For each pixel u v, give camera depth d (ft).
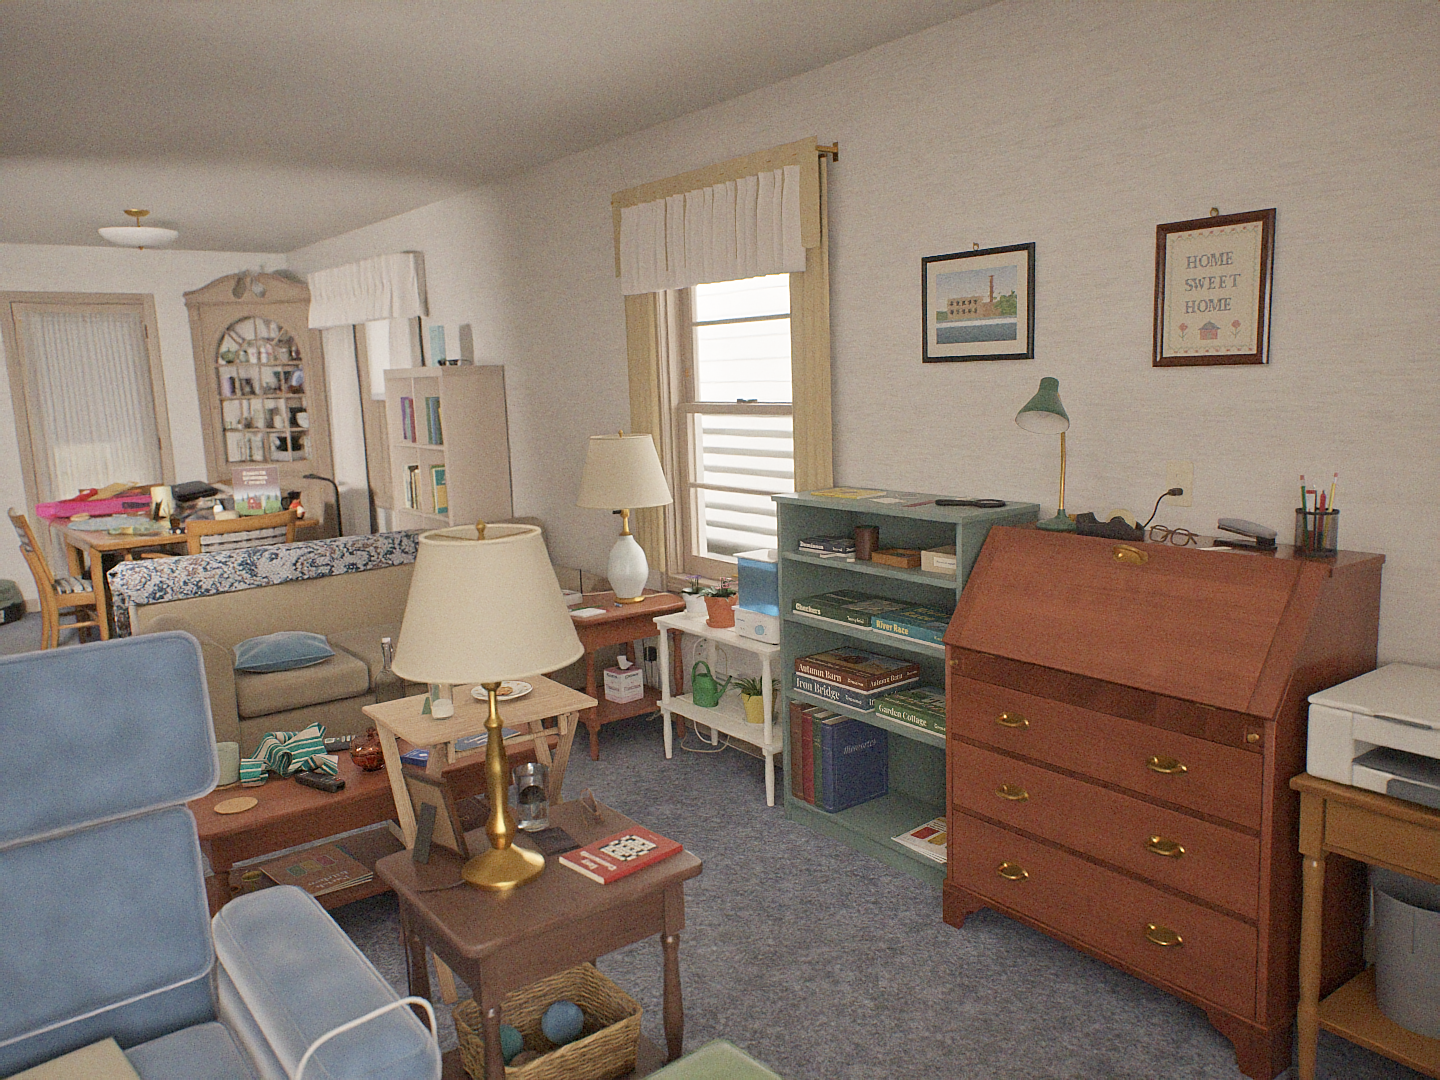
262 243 25.029
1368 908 8.250
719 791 12.873
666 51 10.925
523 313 17.710
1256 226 8.245
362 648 14.523
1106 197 9.225
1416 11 7.326
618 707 14.467
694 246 13.221
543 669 6.126
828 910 10.005
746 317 13.774
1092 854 8.404
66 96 12.037
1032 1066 7.753
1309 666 7.343
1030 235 9.859
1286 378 8.235
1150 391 9.112
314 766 10.087
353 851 10.621
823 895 10.287
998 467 10.449
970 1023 8.262
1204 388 8.743
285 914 6.078
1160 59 8.723
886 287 11.320
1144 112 8.876
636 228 14.278
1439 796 6.395
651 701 14.674
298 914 6.067
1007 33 9.811
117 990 5.918
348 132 14.057
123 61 10.789
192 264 26.077
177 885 6.110
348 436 23.775
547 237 16.789
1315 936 7.168
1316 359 8.052
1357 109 7.659
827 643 12.051
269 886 9.968
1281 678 7.189
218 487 23.323
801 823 11.882
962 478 10.817
